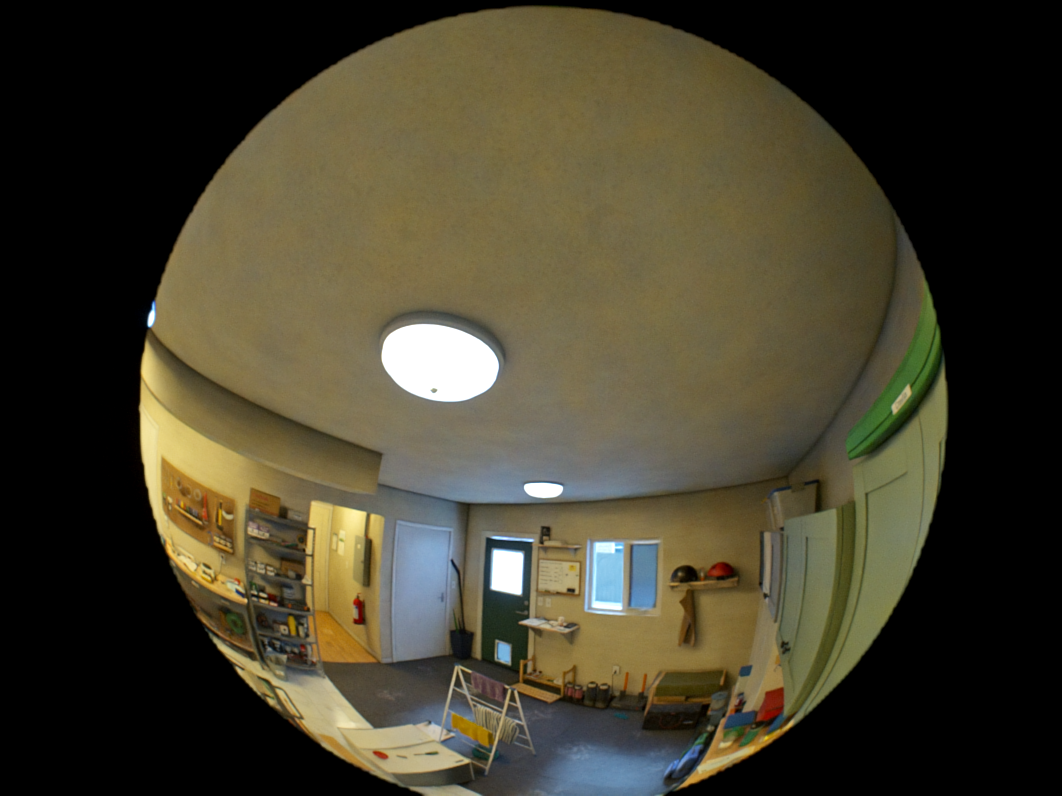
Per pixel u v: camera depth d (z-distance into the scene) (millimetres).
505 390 979
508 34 117
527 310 629
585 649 2846
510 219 423
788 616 719
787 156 211
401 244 457
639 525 3139
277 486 2342
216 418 946
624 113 243
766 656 1019
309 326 652
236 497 1854
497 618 3631
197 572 787
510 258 500
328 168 277
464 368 690
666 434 1307
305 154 229
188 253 214
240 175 165
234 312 532
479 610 3817
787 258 401
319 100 130
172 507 866
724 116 200
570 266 513
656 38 91
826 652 249
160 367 469
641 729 1521
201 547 1172
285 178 254
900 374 157
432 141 284
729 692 1685
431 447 1666
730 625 2131
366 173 311
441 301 603
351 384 970
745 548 2397
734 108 178
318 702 1020
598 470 1999
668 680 1992
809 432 1248
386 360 696
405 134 263
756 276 465
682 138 260
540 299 597
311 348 749
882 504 247
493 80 201
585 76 194
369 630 2930
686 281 515
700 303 564
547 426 1265
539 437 1401
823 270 389
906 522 131
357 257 470
